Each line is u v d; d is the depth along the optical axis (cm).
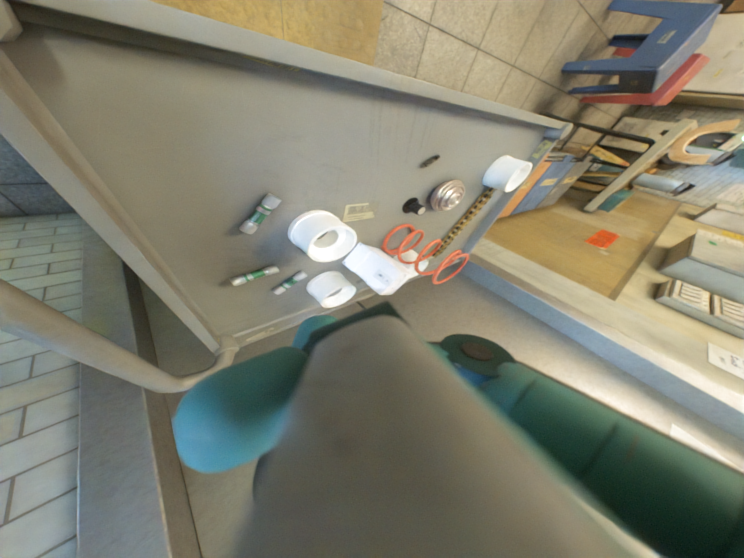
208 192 18.8
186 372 39.2
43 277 44.6
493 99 118.8
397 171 28.8
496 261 77.8
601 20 118.8
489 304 66.3
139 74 12.6
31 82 11.0
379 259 33.8
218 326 32.3
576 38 118.6
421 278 71.5
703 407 46.7
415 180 32.0
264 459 6.5
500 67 106.0
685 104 224.3
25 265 46.3
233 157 18.0
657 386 50.9
